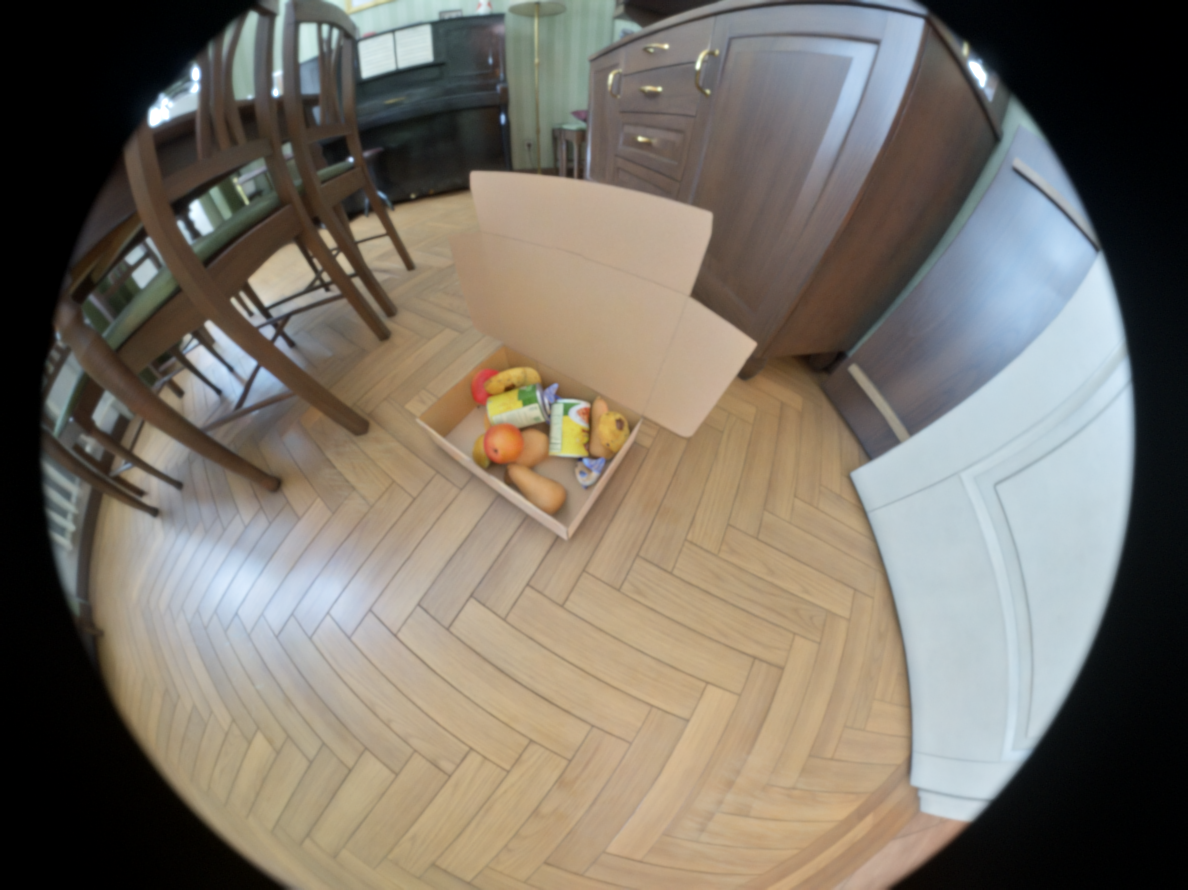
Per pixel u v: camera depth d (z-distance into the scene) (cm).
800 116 25.6
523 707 31.5
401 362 66.2
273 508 42.3
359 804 16.7
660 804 23.1
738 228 51.1
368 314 62.4
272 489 43.2
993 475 21.8
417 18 58.0
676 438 58.2
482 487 49.9
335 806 14.8
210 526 36.4
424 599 38.6
